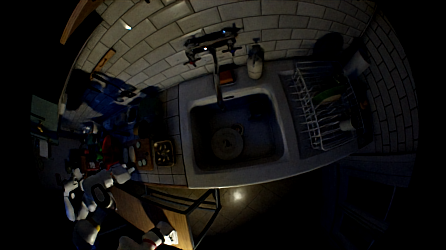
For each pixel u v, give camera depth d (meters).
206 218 1.334
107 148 0.736
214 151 0.735
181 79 0.659
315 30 0.341
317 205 1.042
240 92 0.609
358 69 0.326
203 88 0.641
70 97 0.336
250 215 1.232
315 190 1.104
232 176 0.527
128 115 0.718
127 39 0.283
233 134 0.734
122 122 0.723
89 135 0.729
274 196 1.223
